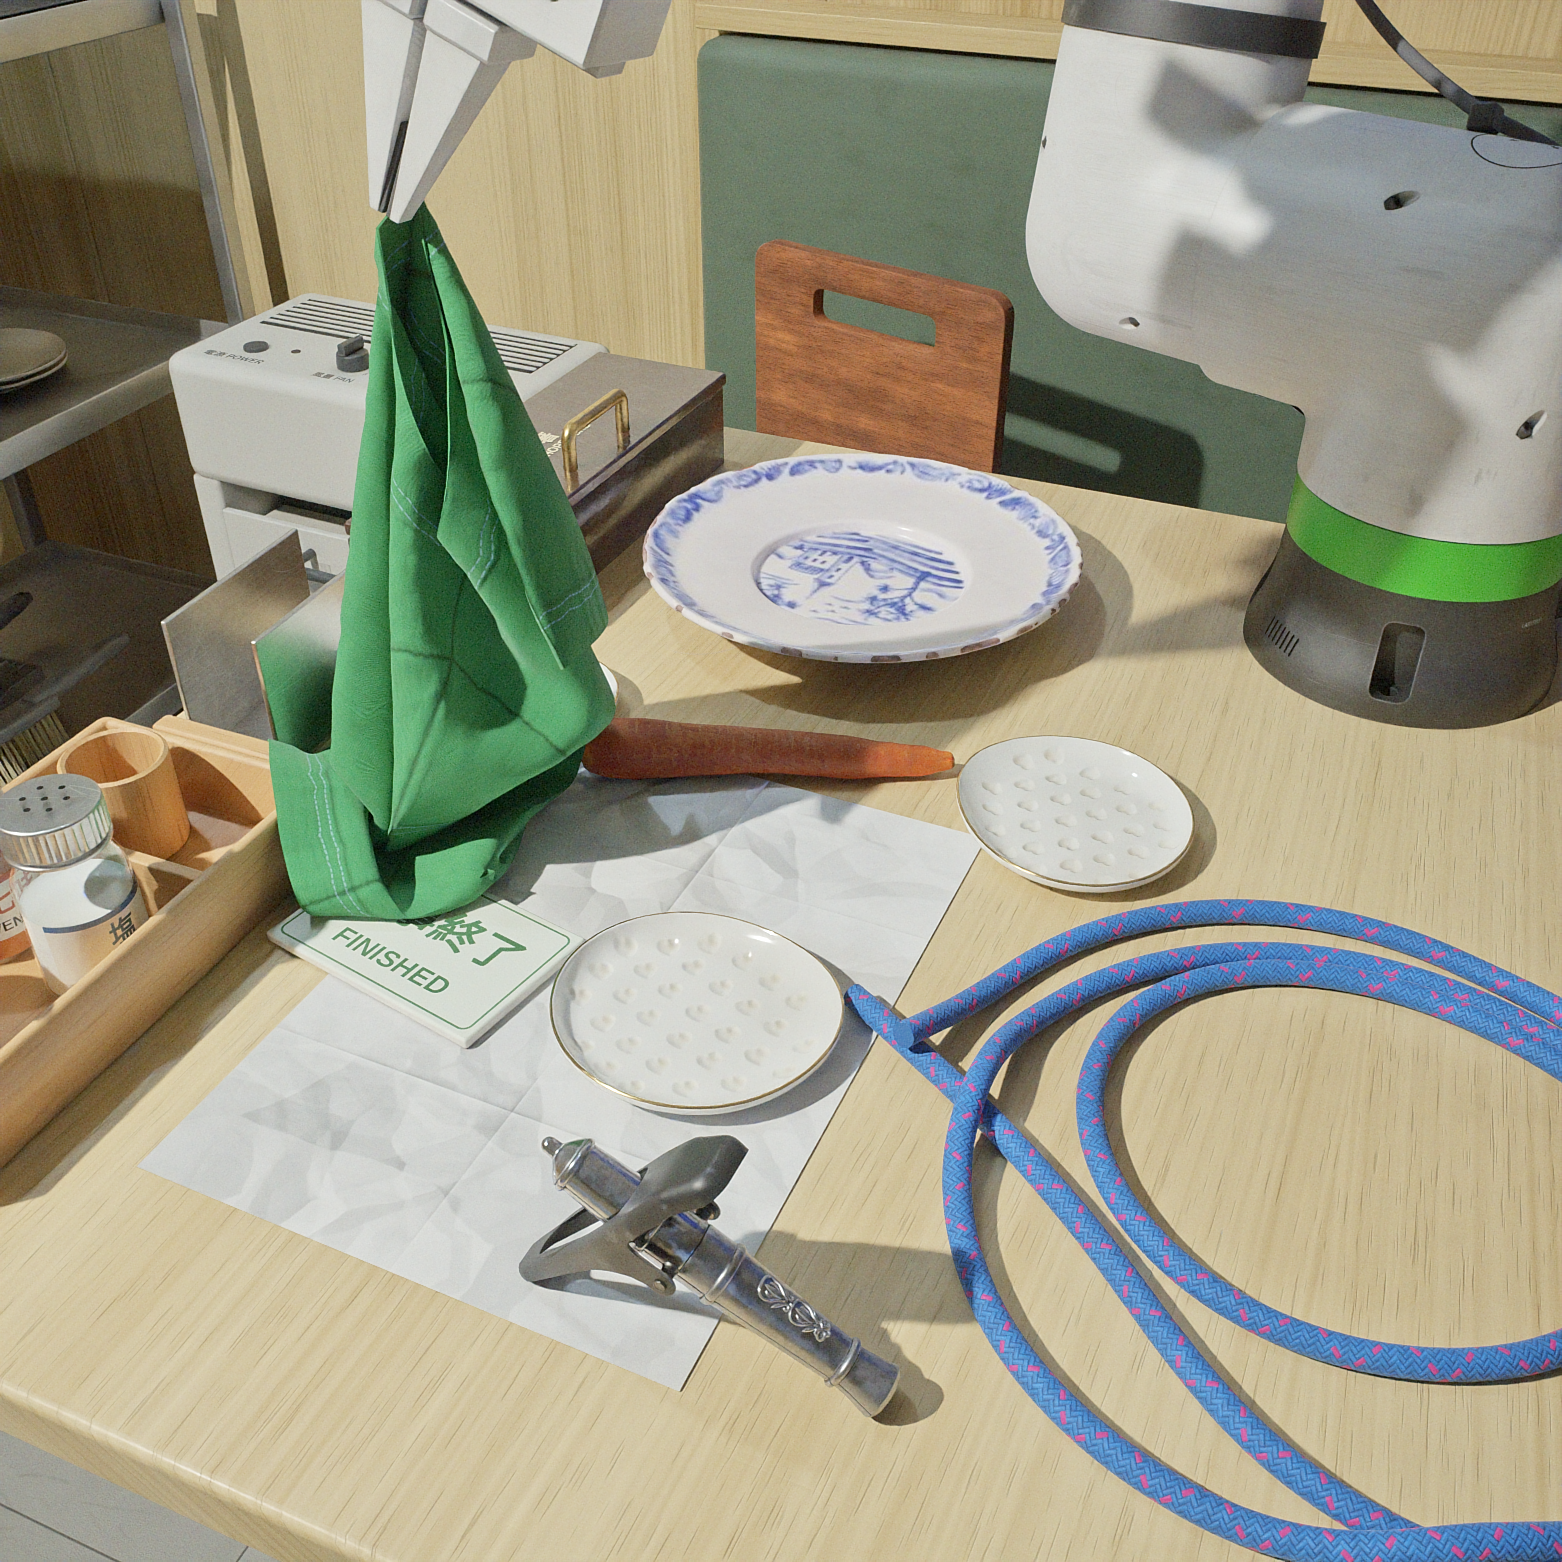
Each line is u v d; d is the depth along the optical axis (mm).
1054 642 827
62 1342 481
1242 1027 594
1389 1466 450
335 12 1559
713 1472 447
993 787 713
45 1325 486
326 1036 587
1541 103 1185
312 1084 567
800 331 1232
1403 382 689
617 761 706
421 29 495
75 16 1443
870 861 674
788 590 848
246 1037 587
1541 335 655
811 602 838
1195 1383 462
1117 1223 519
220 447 1524
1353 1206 525
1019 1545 430
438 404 585
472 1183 531
